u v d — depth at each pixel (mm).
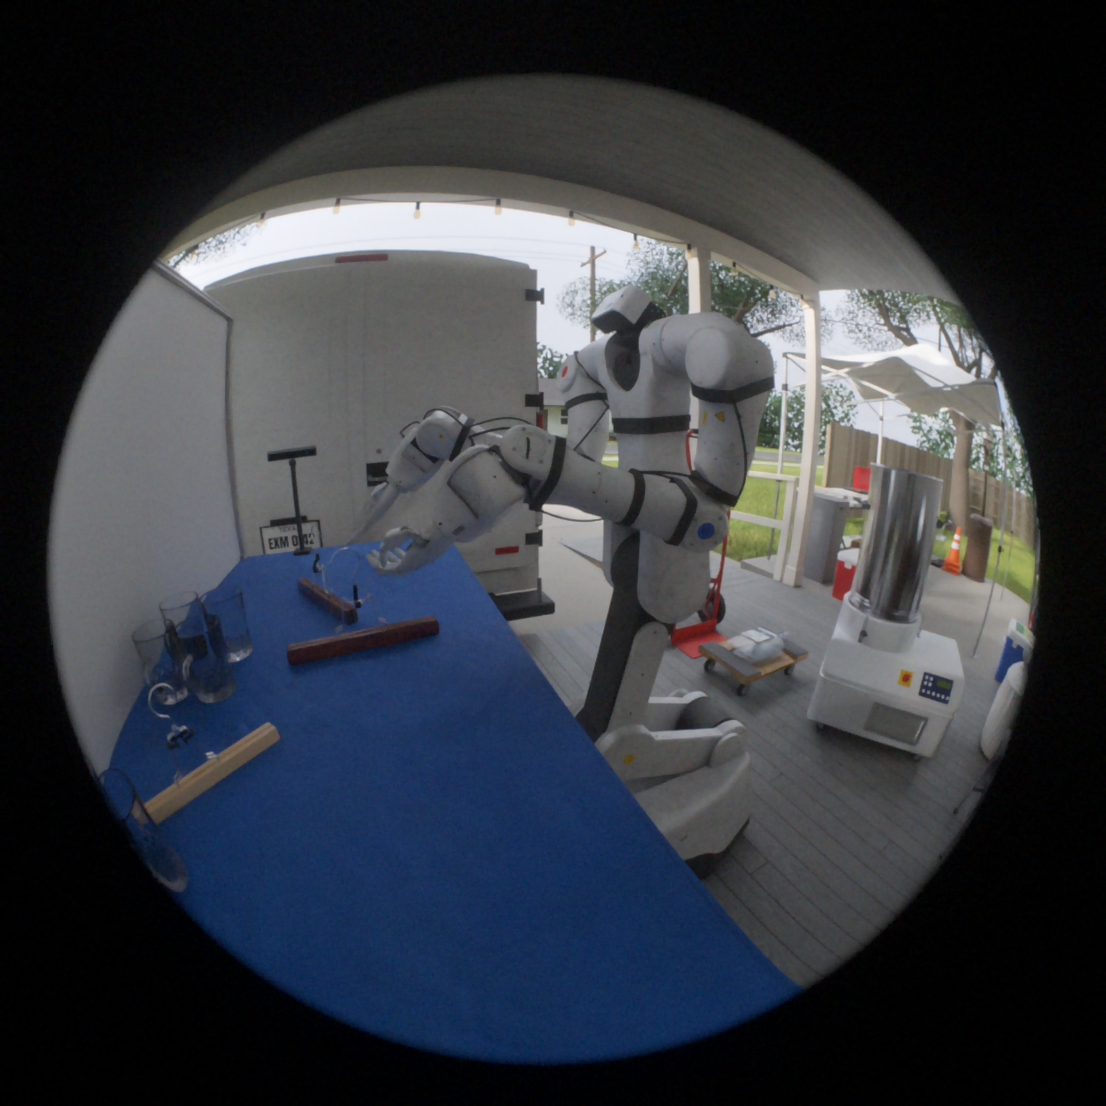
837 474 6470
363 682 662
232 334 1037
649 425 723
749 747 1584
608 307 669
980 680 1649
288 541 1976
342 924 269
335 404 1873
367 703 610
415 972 234
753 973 209
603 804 442
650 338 636
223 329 981
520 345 2122
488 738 552
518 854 377
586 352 855
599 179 1617
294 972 187
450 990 221
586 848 384
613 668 915
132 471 557
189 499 868
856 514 7099
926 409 3418
